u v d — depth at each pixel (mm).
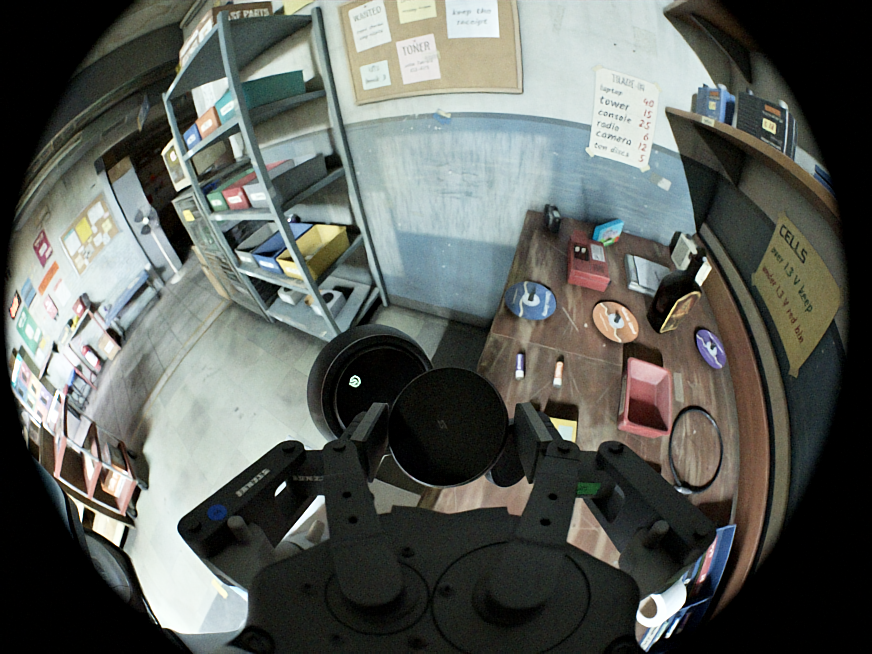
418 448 107
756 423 172
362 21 523
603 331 470
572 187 747
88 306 1201
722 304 404
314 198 1295
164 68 709
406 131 848
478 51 530
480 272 1203
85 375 1166
